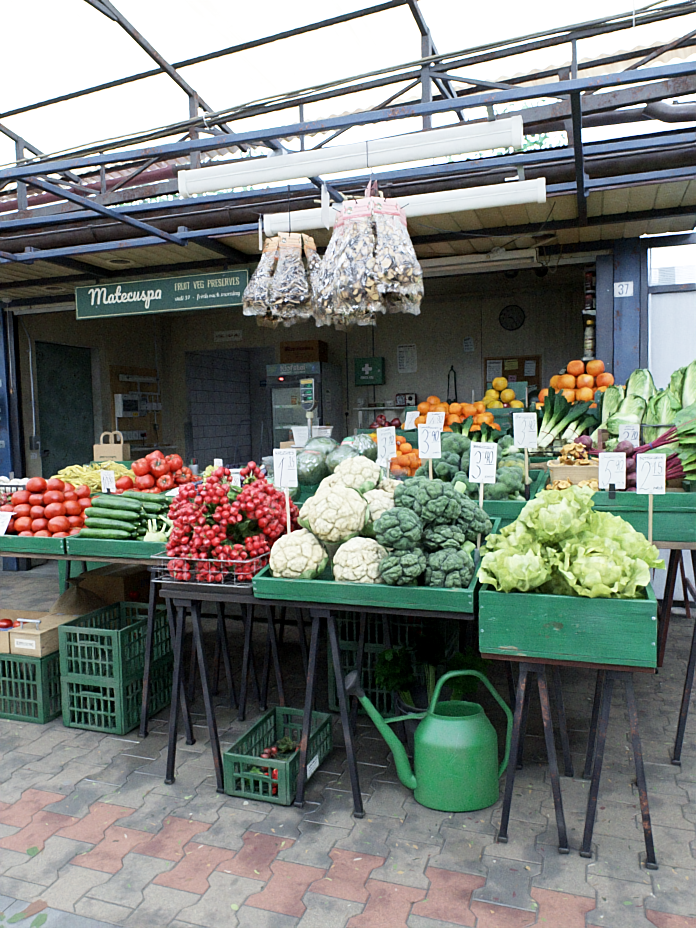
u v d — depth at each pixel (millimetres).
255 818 2215
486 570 2040
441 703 2352
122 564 4057
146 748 2710
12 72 3647
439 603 1999
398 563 2026
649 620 1816
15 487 3487
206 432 9057
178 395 8278
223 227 3653
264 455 10158
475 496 2737
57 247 4412
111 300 4818
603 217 3763
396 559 2031
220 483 2500
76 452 6930
